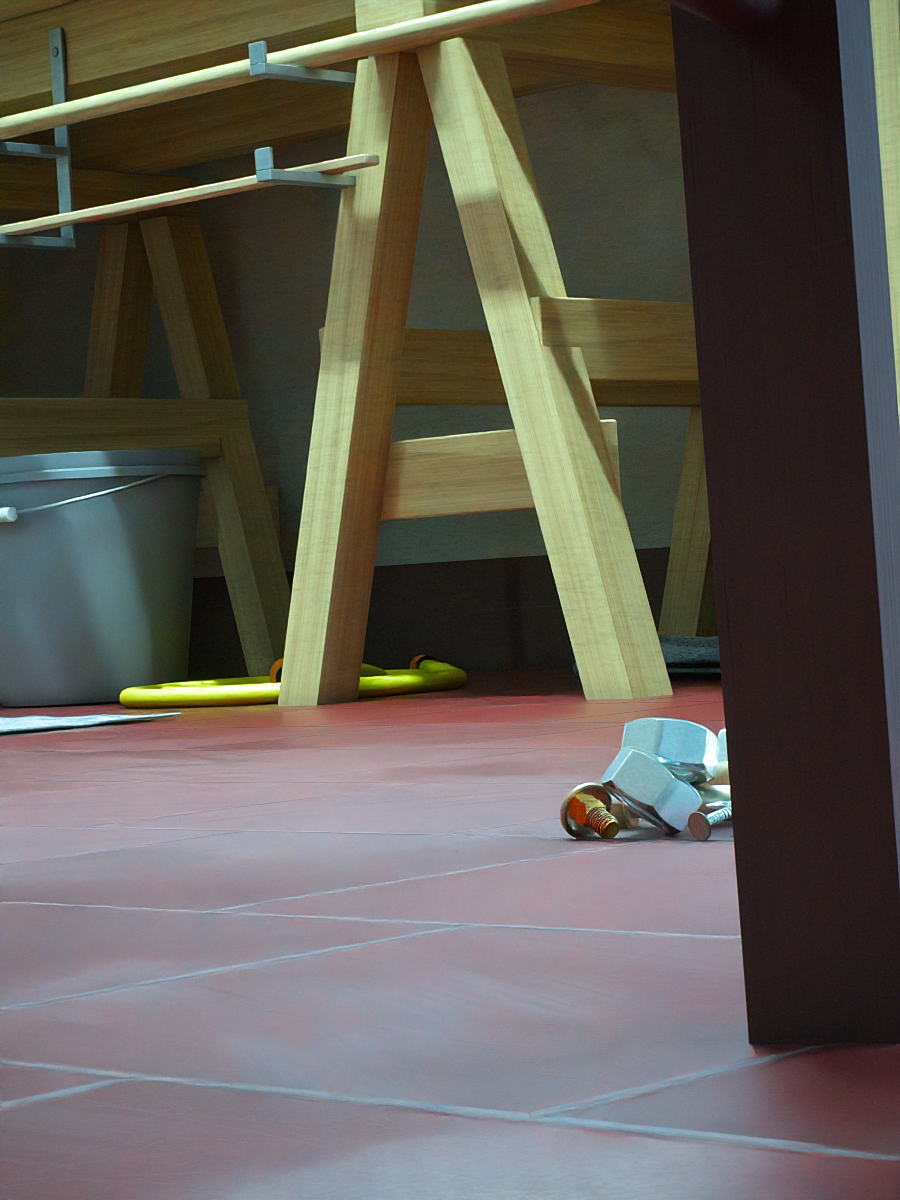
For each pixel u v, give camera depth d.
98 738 1.977
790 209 0.539
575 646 2.145
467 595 2.999
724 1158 0.450
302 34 2.391
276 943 0.760
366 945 0.745
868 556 0.541
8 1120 0.521
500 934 0.752
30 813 1.294
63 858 1.054
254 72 2.218
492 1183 0.442
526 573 2.943
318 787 1.354
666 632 2.681
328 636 2.323
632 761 0.995
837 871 0.548
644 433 2.834
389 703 2.281
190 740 1.874
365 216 2.270
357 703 2.318
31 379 3.455
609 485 2.163
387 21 2.220
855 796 0.546
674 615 2.674
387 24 2.220
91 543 2.620
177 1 2.466
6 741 2.012
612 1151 0.461
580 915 0.783
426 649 3.041
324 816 1.178
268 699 2.398
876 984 0.548
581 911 0.792
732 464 0.547
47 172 3.024
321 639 2.323
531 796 1.221
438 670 2.650
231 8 2.422
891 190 1.920
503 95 2.213
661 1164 0.448
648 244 2.820
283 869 0.963
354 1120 0.501
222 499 3.075
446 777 1.372
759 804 0.551
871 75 0.562
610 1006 0.615
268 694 2.397
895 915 0.546
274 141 2.948
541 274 2.181
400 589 3.062
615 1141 0.469
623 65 2.360
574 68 2.359
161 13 2.480
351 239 2.281
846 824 0.547
